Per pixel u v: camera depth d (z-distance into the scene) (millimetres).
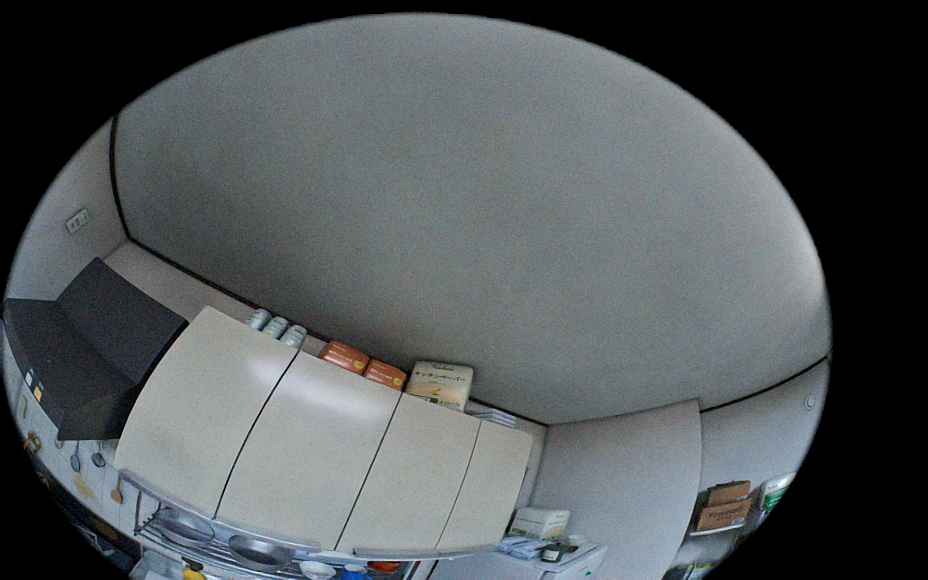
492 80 109
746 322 251
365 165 308
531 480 1167
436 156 273
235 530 257
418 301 633
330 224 453
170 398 356
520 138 206
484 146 237
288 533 333
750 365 331
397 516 479
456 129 217
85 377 177
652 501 505
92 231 278
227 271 702
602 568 322
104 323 294
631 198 224
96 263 278
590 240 334
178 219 466
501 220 363
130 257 572
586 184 241
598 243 332
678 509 347
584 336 573
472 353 808
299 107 178
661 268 309
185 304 712
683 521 266
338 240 494
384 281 592
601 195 247
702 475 470
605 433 1033
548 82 83
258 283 731
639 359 577
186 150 218
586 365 692
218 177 327
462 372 868
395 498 507
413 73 114
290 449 457
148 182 285
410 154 277
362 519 437
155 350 382
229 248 581
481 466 672
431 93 154
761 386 346
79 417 114
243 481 362
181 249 620
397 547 420
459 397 802
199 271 743
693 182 121
